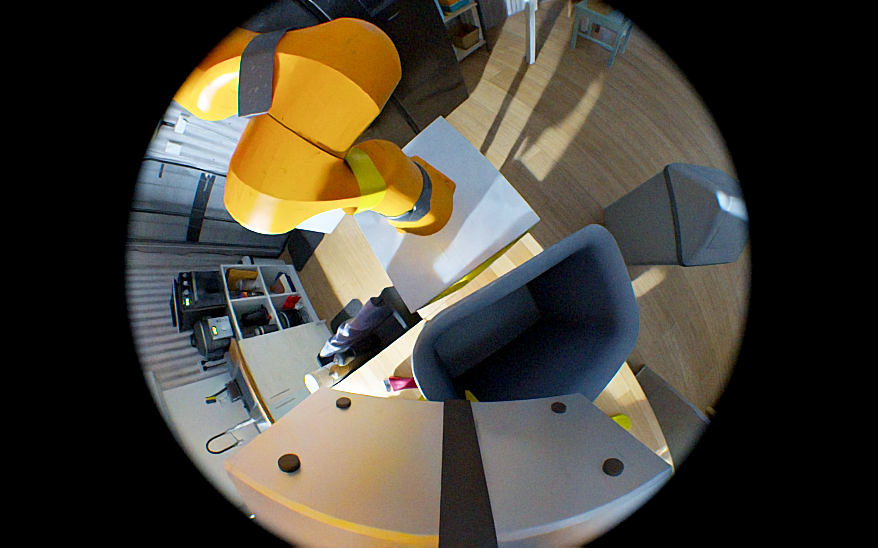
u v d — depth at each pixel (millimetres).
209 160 824
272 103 105
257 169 126
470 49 1134
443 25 646
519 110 1161
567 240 137
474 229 434
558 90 1049
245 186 129
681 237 411
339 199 208
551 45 1015
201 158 762
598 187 1011
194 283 928
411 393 444
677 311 810
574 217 1074
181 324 815
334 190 197
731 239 249
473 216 435
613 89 891
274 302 1623
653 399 646
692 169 325
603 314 177
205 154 766
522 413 61
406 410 65
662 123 772
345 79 115
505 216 411
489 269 381
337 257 1715
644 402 258
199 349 831
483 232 427
